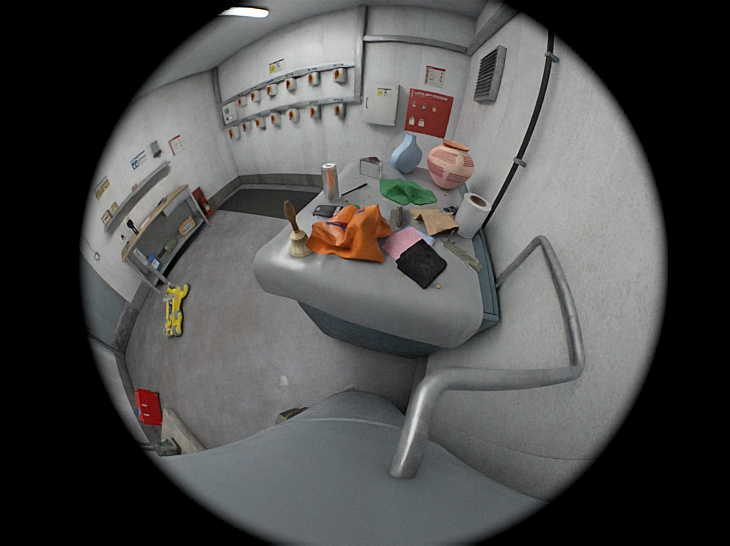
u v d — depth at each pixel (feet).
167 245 4.305
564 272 0.711
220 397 2.539
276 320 4.200
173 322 3.095
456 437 1.143
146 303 3.265
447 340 1.400
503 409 0.822
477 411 1.113
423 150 5.785
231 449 0.200
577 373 0.296
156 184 3.013
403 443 0.285
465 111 3.437
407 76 3.472
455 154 1.879
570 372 0.312
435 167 2.117
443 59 2.529
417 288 1.331
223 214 7.135
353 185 2.301
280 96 4.487
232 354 3.386
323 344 3.963
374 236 1.511
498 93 1.422
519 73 0.682
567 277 0.675
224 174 7.463
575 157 0.484
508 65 0.792
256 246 5.780
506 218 1.630
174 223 4.968
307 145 6.624
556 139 0.633
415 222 1.849
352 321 1.617
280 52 2.512
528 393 0.676
